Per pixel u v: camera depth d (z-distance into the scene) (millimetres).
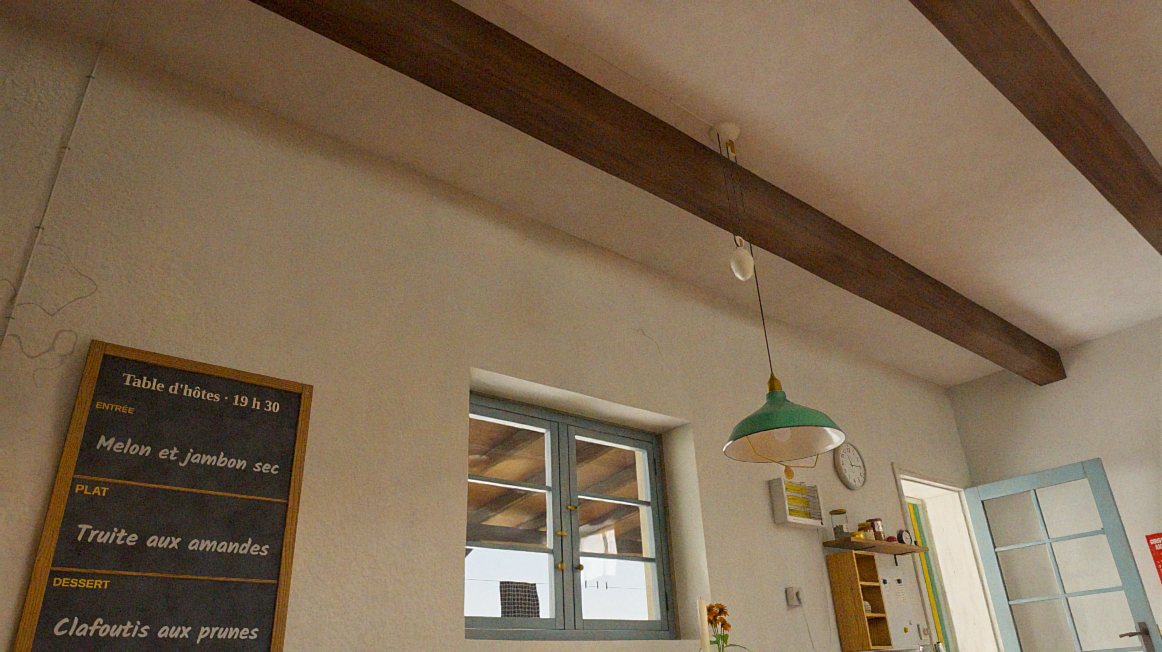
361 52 2185
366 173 2842
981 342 4348
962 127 2910
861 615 3581
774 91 2690
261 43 2380
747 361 4021
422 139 2836
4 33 2162
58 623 1723
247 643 1967
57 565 1764
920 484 4864
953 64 2602
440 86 2325
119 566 1846
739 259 2566
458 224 3048
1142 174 2889
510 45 2374
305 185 2648
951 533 5140
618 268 3606
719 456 3571
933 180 3219
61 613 1734
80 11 2226
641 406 3347
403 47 2177
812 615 3580
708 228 3483
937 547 5191
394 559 2349
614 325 3436
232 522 2056
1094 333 4803
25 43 2192
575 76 2544
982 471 5245
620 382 3318
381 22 2090
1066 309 4453
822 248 3314
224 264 2348
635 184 2832
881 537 3997
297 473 2216
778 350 4260
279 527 2132
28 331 1927
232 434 2144
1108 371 4777
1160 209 3122
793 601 3463
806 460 4034
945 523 5190
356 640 2180
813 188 3236
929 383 5432
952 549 5107
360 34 2125
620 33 2419
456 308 2882
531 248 3273
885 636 3658
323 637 2122
